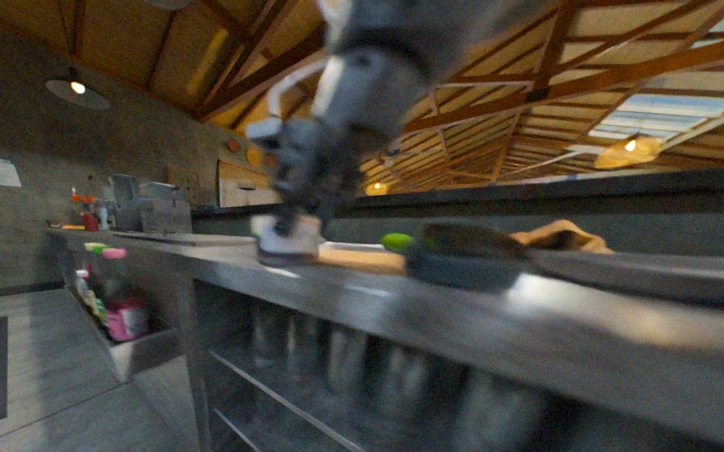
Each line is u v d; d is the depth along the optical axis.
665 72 1.905
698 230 0.374
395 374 0.382
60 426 0.766
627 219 0.416
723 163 4.216
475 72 3.530
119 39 2.072
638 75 1.984
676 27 2.572
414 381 0.365
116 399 0.893
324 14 0.180
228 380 0.512
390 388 0.347
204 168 3.303
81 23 1.857
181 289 0.383
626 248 0.424
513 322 0.095
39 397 0.891
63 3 1.762
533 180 5.776
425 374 0.385
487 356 0.104
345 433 0.266
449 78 2.775
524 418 0.297
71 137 2.195
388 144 0.172
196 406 0.479
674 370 0.073
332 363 0.409
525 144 5.773
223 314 0.450
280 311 0.606
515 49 3.255
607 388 0.083
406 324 0.125
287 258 0.214
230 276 0.227
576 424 0.290
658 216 0.395
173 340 0.418
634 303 0.121
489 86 3.946
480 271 0.132
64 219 2.301
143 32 2.061
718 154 4.255
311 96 3.096
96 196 2.449
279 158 0.149
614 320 0.093
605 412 0.312
